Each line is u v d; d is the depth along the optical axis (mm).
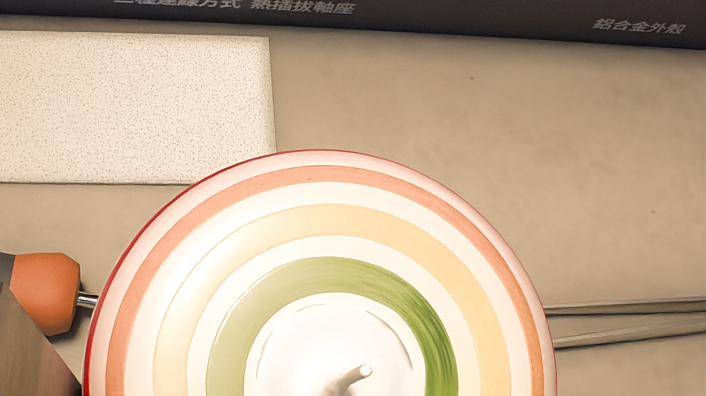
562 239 380
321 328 166
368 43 389
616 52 406
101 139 360
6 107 358
